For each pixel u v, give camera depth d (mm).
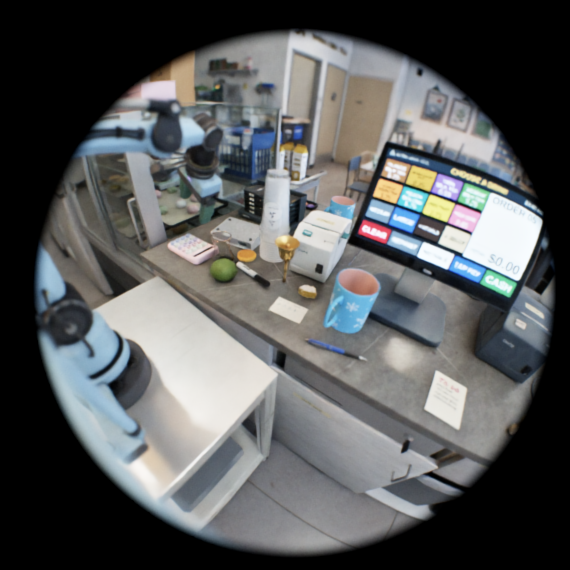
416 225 457
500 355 473
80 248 1337
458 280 440
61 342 279
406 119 5139
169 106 258
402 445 511
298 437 851
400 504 857
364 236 508
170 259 677
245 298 589
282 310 571
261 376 488
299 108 4466
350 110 5104
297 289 637
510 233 381
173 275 626
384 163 461
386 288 647
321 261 619
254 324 530
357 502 949
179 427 393
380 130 5021
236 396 450
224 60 3355
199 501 769
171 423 395
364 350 508
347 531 851
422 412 412
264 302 586
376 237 497
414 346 530
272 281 651
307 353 487
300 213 872
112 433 293
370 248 508
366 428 540
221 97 3522
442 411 411
